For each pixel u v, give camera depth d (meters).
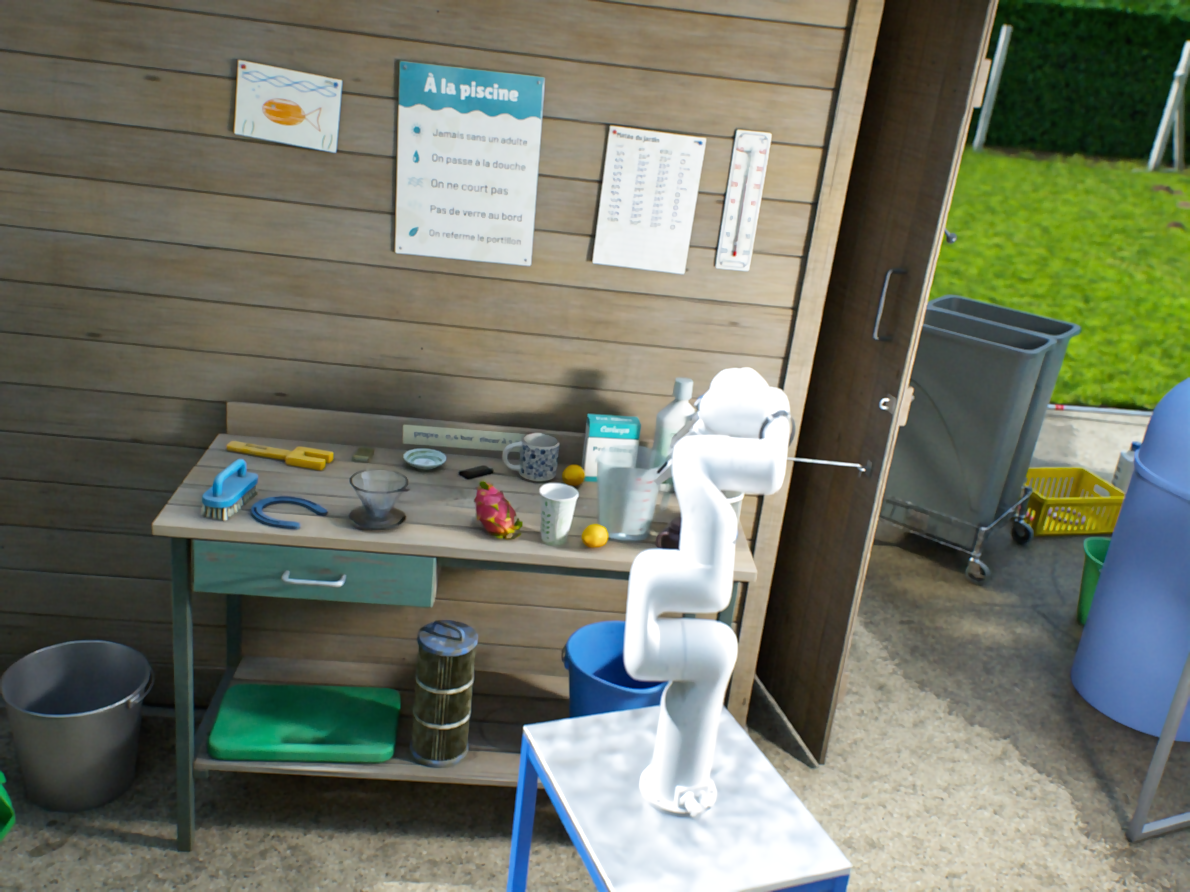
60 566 2.913
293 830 2.736
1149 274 9.873
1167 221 12.613
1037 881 2.873
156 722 3.042
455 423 2.772
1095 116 17.762
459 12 2.463
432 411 2.797
